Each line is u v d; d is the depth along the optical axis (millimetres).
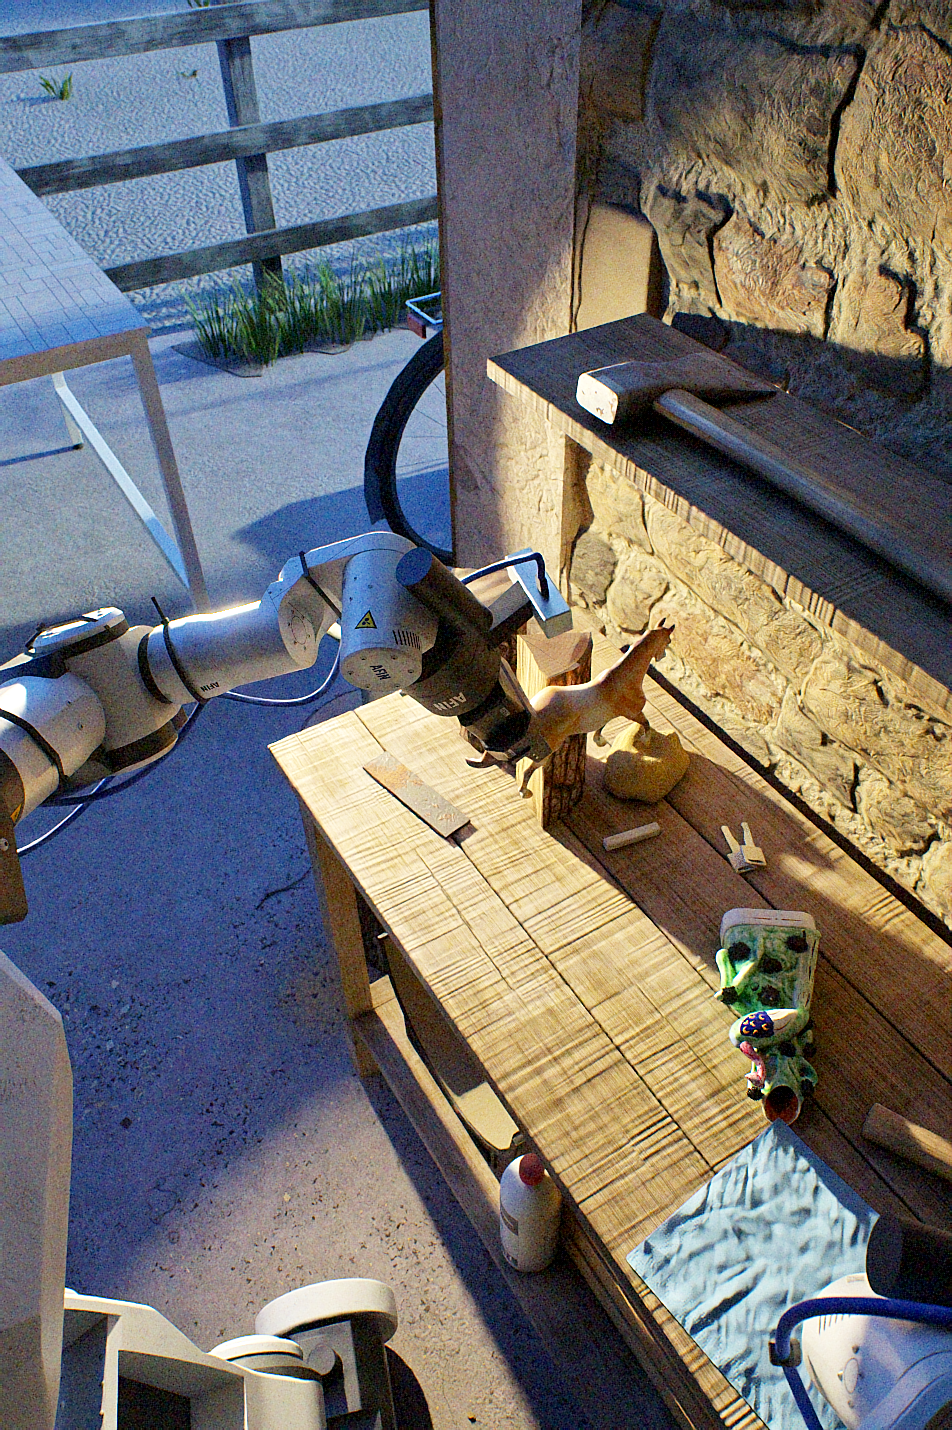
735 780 1349
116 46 3433
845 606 841
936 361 951
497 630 942
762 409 1068
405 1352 1613
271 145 3861
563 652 1165
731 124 1036
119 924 2177
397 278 4086
